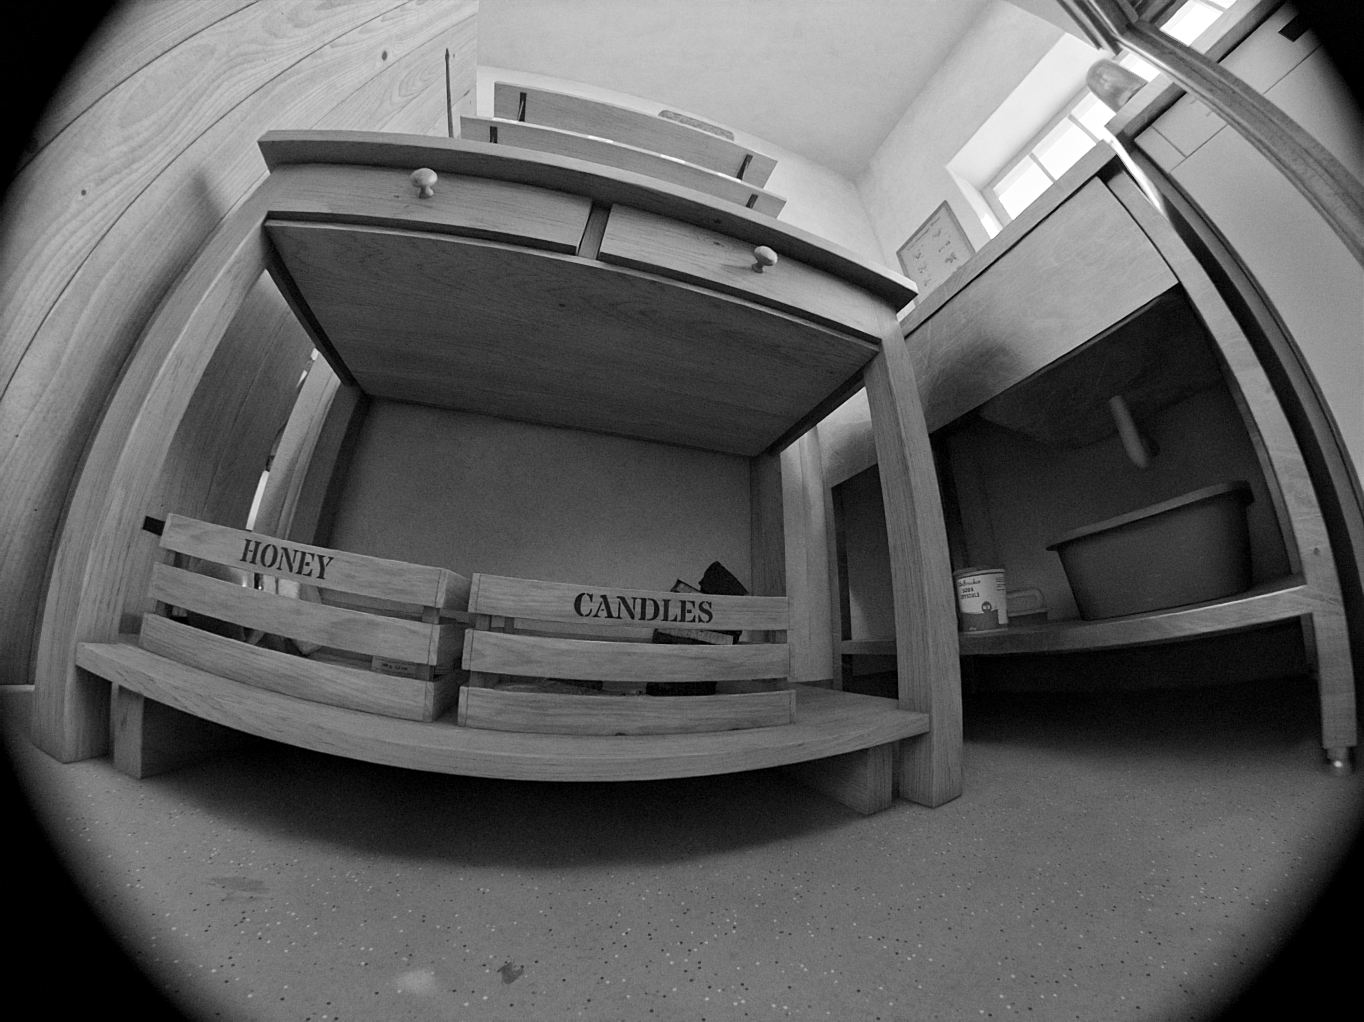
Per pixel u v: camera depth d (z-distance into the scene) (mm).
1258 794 134
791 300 542
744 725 399
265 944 80
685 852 310
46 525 148
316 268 401
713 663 413
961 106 1224
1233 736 246
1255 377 228
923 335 757
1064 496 888
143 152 177
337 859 184
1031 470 997
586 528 845
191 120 223
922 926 173
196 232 316
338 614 298
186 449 392
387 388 695
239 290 311
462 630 423
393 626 316
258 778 240
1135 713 474
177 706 161
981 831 283
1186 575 352
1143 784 254
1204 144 224
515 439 854
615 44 1346
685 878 264
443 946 140
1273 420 210
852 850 297
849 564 1047
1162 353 437
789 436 894
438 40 713
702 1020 115
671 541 902
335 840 206
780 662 439
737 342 597
